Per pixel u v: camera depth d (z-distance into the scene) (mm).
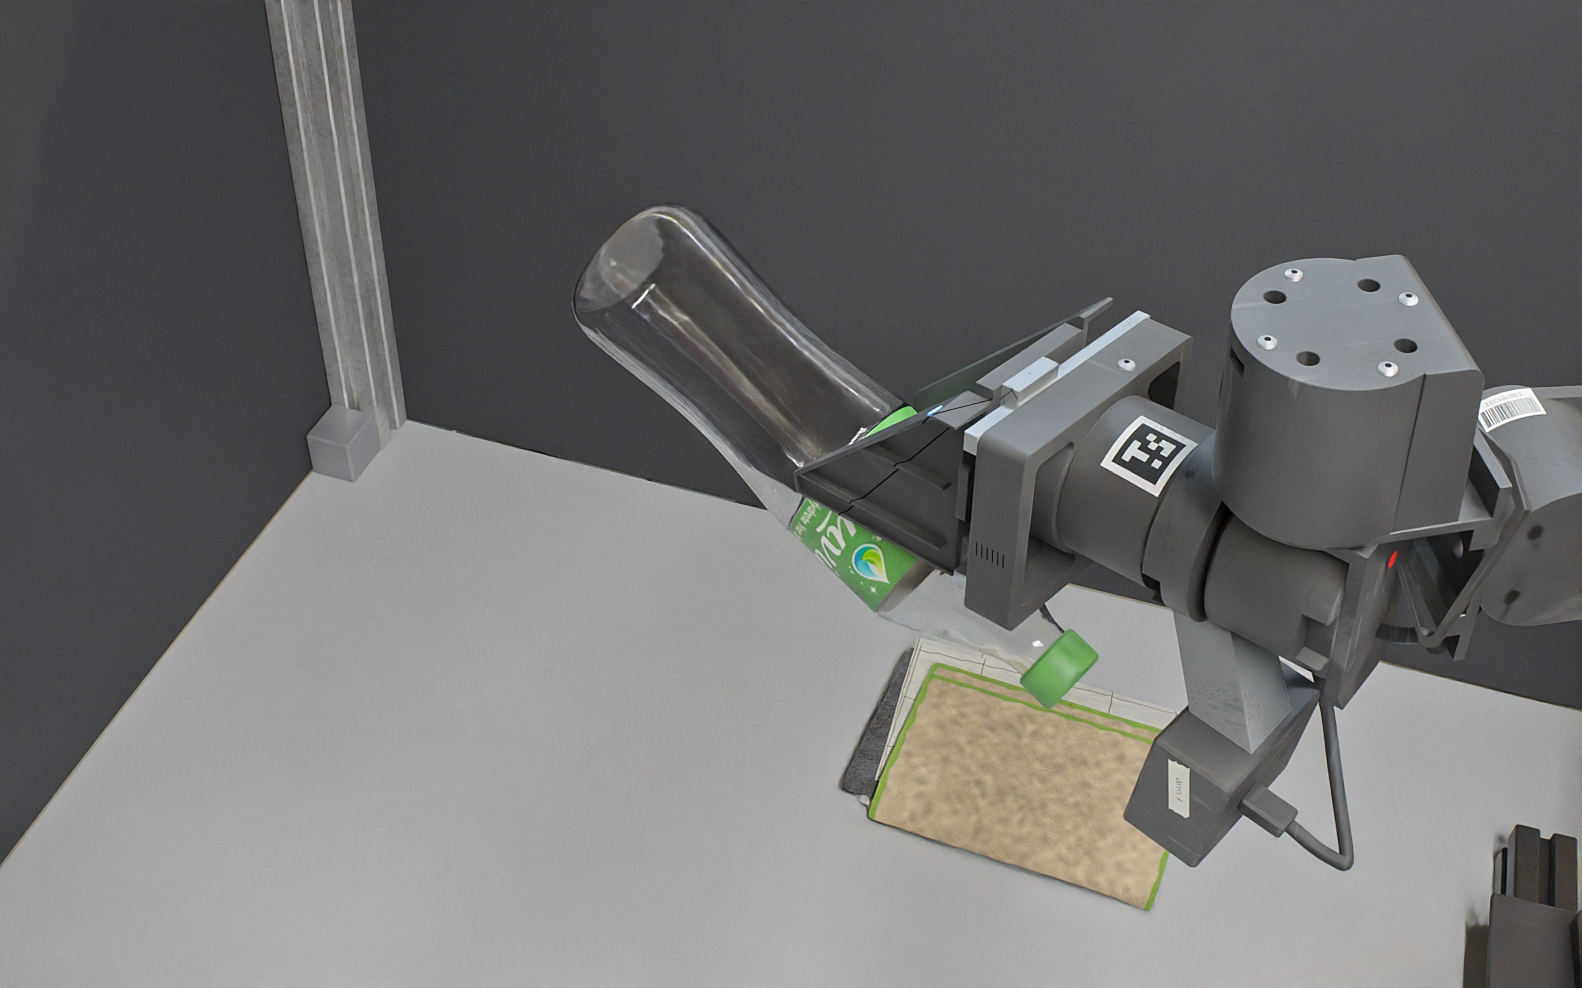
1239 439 458
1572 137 818
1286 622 487
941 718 1015
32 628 920
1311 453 440
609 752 1019
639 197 1049
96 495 954
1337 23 826
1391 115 848
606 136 1027
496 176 1076
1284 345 439
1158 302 972
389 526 1164
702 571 1139
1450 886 951
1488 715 1054
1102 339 559
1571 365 902
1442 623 478
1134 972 908
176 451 1027
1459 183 858
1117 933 927
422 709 1040
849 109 959
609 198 1057
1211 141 895
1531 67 803
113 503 973
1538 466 481
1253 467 457
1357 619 480
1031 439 511
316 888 935
